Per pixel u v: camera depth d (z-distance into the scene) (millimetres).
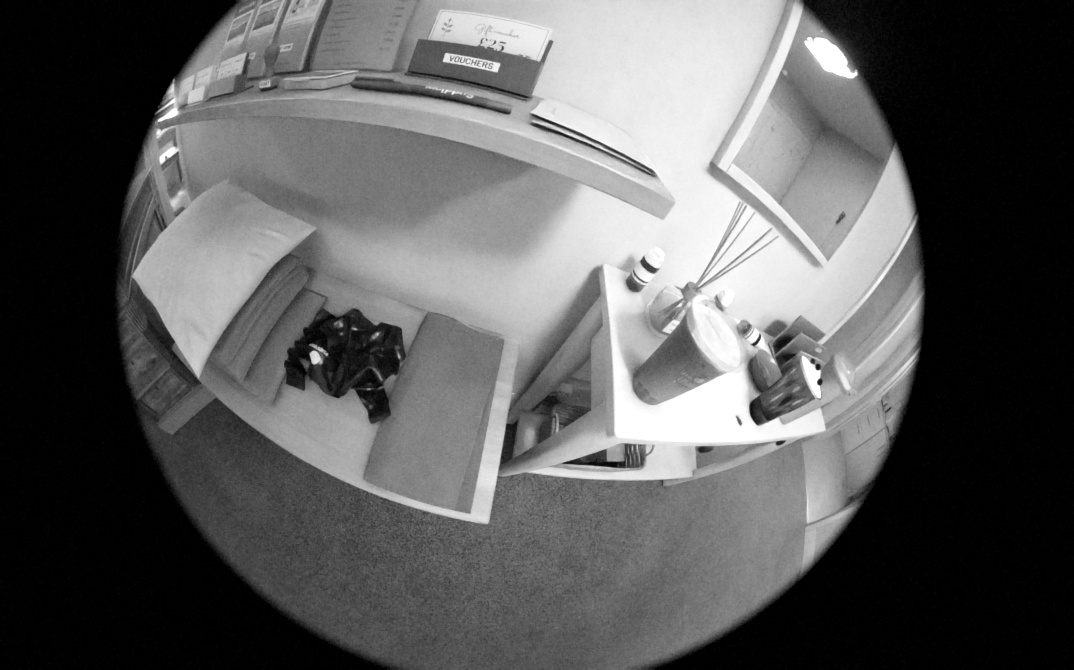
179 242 215
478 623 419
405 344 570
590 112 345
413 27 263
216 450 456
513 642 365
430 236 547
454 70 256
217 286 261
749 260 463
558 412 823
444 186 465
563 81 318
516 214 489
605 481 946
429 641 303
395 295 697
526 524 762
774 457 1175
